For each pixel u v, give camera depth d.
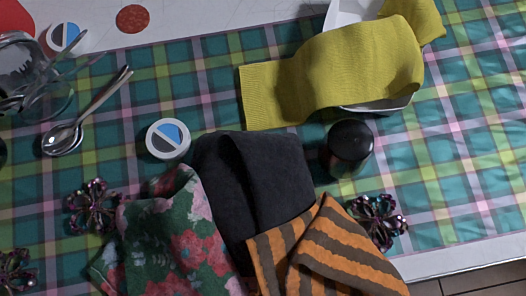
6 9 0.482
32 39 0.496
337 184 0.491
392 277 0.442
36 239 0.475
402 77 0.467
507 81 0.530
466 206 0.483
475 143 0.505
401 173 0.495
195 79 0.534
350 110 0.471
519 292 1.312
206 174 0.444
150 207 0.431
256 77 0.525
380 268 0.439
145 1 0.570
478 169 0.496
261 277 0.410
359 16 0.559
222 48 0.547
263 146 0.429
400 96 0.483
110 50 0.547
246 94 0.518
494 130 0.510
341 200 0.485
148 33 0.555
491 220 0.478
